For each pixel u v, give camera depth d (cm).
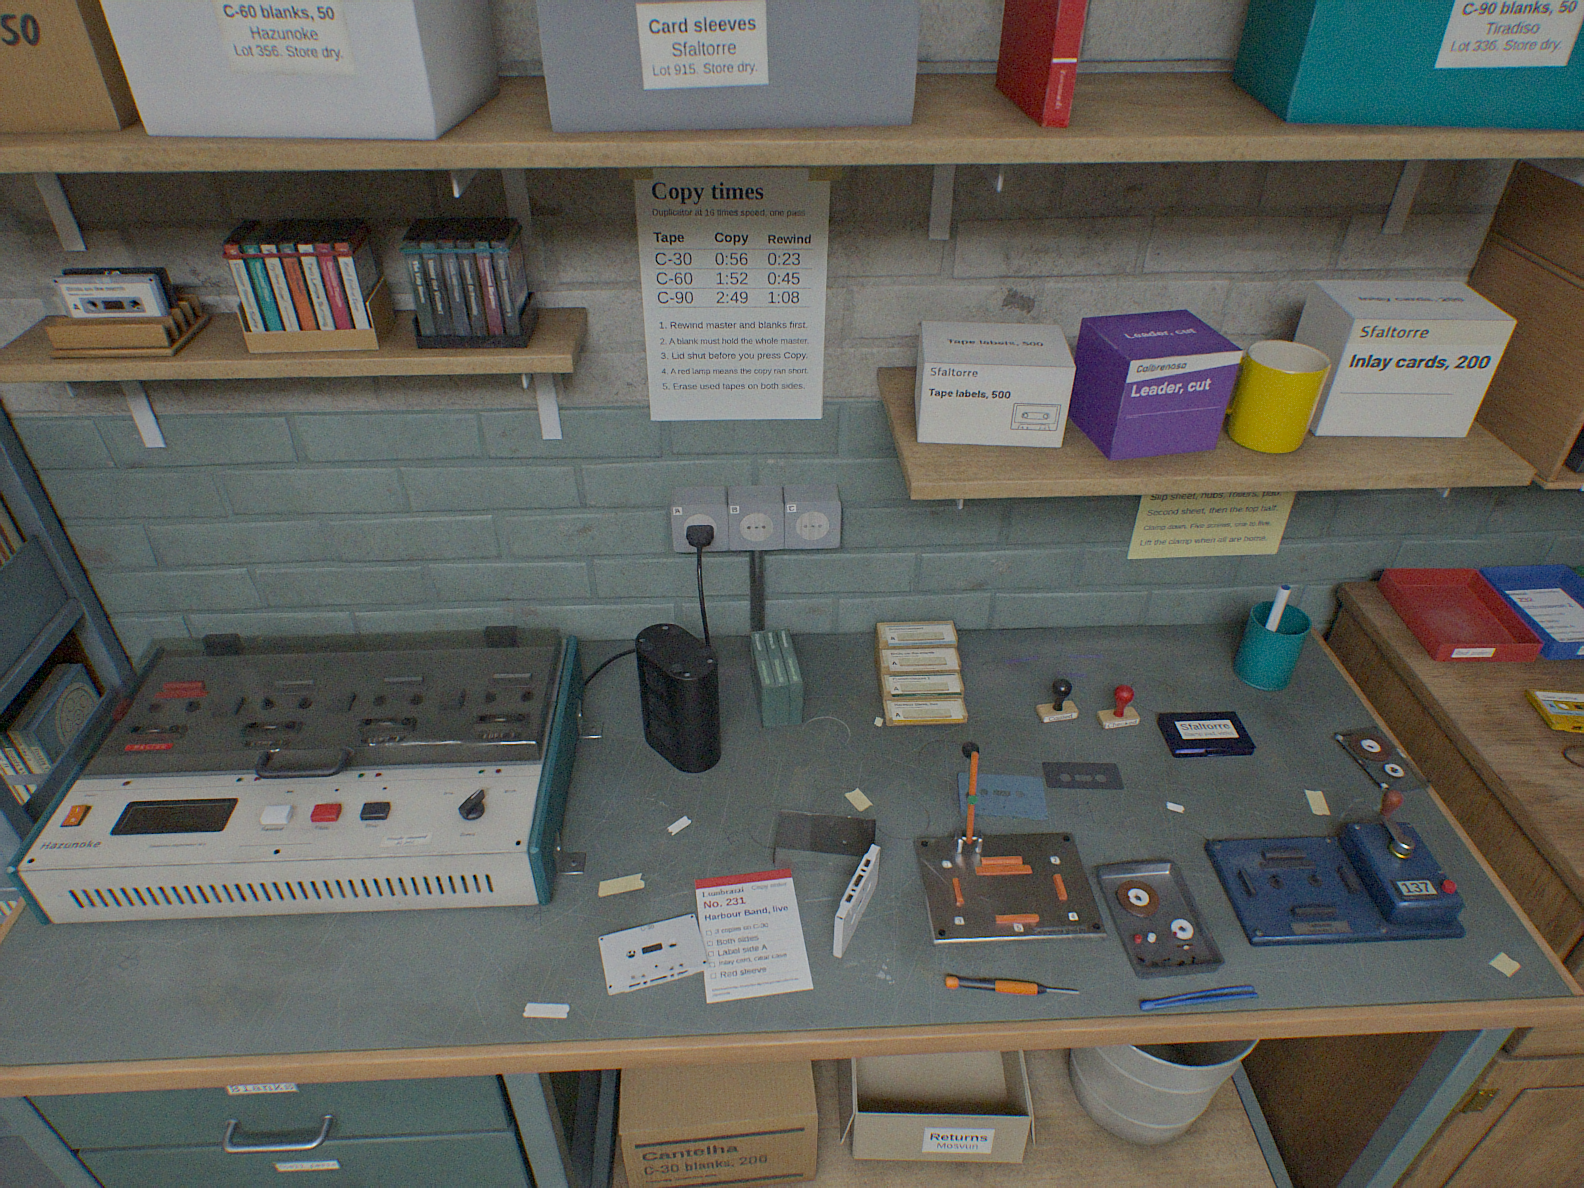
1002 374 103.5
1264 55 92.6
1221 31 104.5
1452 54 83.1
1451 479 104.8
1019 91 91.8
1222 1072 141.3
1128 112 90.8
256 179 108.5
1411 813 120.2
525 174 109.5
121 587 138.2
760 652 132.0
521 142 81.6
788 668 129.5
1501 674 129.3
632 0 79.1
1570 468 113.0
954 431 107.7
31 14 78.6
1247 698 135.9
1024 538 140.9
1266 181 113.8
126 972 103.0
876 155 83.3
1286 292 121.7
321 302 104.9
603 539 137.5
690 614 145.8
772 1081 143.6
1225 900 110.3
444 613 143.6
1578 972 107.7
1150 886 110.9
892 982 102.4
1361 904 108.3
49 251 112.0
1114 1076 148.0
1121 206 114.5
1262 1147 157.8
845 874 112.9
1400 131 85.4
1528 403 112.8
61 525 132.6
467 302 105.7
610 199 111.5
